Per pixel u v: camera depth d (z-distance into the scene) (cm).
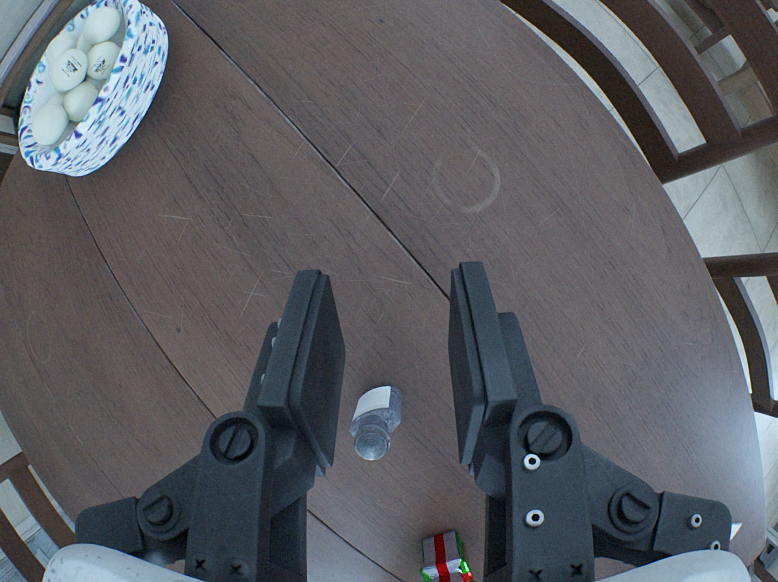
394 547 28.3
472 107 25.0
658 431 26.5
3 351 29.1
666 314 25.6
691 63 24.1
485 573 5.3
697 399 26.1
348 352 26.8
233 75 25.4
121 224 26.8
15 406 29.8
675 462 26.7
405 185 25.7
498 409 5.7
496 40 24.4
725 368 25.7
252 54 25.2
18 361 29.0
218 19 24.9
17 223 27.4
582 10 91.1
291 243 26.3
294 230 26.3
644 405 26.3
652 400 26.3
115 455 28.9
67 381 28.5
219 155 26.0
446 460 27.3
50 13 52.2
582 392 26.4
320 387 7.4
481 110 25.0
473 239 25.8
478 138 25.2
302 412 6.1
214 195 26.3
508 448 5.2
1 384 29.7
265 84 25.4
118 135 21.7
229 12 24.8
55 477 30.3
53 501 102.4
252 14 24.8
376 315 26.5
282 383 6.1
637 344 26.0
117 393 28.2
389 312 26.5
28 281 27.9
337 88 25.3
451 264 26.0
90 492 29.9
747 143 23.0
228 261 26.6
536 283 25.9
